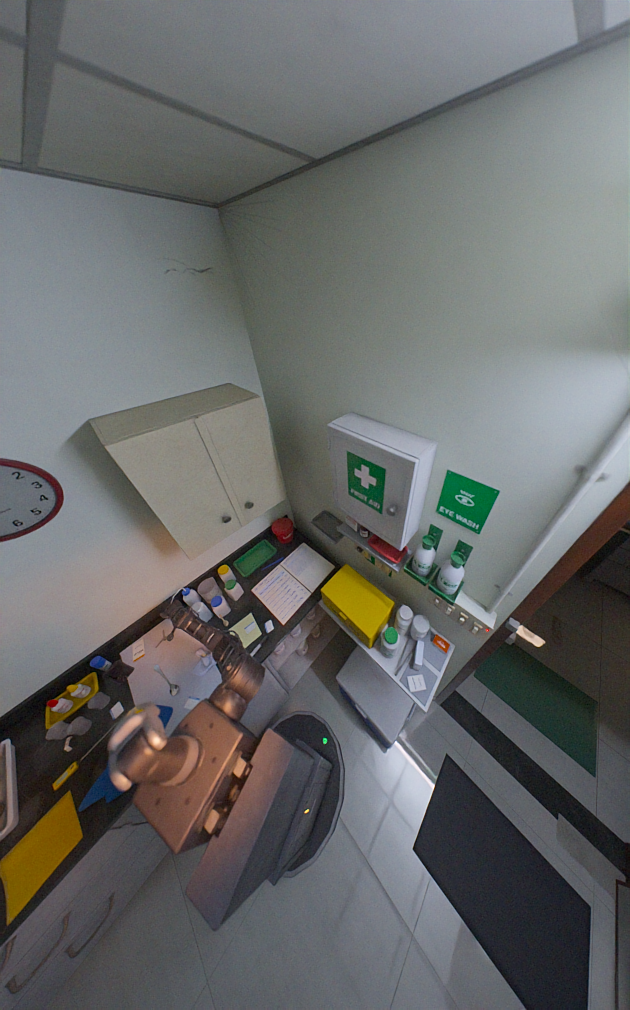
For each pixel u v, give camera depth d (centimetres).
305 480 139.9
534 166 36.5
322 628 193.8
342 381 83.8
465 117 38.7
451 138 40.8
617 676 175.1
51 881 71.4
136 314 80.1
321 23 26.4
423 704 99.2
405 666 109.2
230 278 96.0
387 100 37.4
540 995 96.6
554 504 56.8
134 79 33.0
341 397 87.8
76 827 78.4
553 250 39.1
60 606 95.0
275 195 67.6
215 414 86.0
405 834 125.7
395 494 73.2
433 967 101.0
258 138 46.1
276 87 34.7
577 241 37.1
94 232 67.8
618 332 38.6
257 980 99.6
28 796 83.6
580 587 226.9
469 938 105.4
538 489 57.6
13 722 96.3
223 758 53.5
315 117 40.9
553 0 24.6
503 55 30.4
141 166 56.0
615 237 34.7
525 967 100.6
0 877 72.0
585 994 96.6
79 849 75.5
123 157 52.1
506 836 124.6
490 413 56.8
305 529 178.5
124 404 86.5
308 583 141.5
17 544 79.7
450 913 109.7
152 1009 95.8
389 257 55.7
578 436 48.0
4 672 89.7
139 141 46.6
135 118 40.4
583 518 54.1
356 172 52.2
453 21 26.4
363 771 142.2
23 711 97.5
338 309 71.3
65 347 71.7
